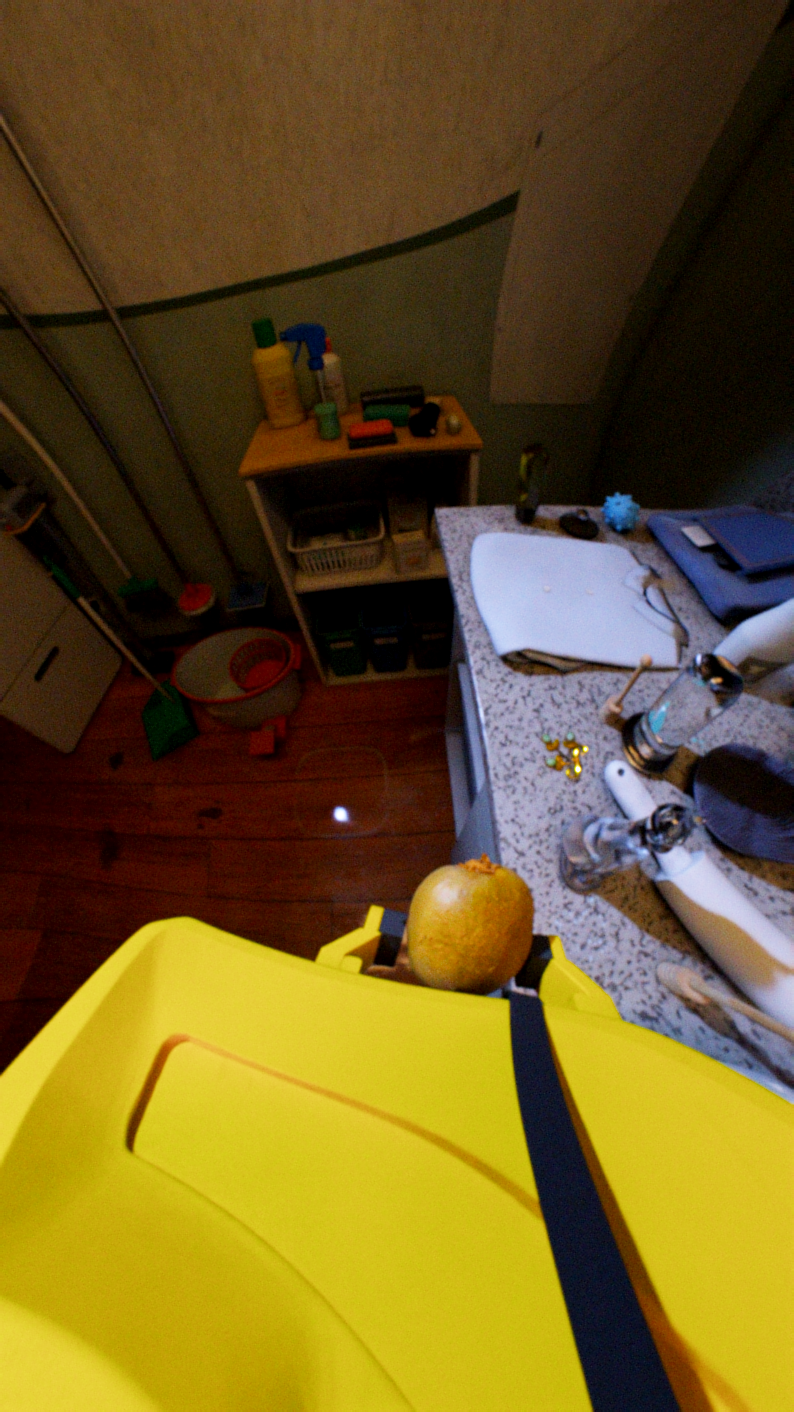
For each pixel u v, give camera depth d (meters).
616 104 0.578
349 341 0.752
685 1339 0.056
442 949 0.120
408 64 0.544
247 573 1.420
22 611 1.176
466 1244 0.056
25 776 1.520
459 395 0.869
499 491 1.134
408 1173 0.059
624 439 0.852
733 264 0.614
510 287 0.672
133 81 0.559
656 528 0.504
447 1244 0.055
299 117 0.559
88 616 1.522
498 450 1.008
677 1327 0.057
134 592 1.319
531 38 0.546
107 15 0.542
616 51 0.561
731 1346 0.058
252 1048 0.072
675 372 0.682
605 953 0.282
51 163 0.602
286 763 1.405
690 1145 0.070
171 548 1.287
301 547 1.205
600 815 0.346
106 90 0.565
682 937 0.276
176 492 1.094
